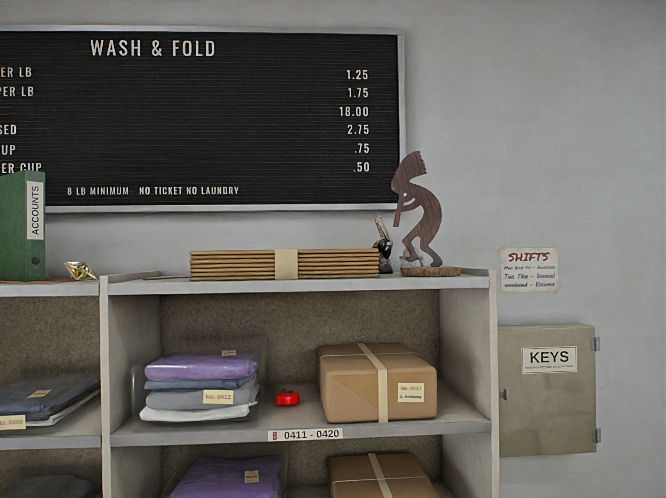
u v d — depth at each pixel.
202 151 1.600
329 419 1.217
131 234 1.614
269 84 1.618
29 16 1.602
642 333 1.729
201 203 1.599
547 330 1.613
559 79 1.723
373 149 1.641
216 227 1.633
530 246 1.706
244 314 1.626
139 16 1.627
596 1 1.738
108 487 1.161
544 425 1.607
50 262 1.594
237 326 1.624
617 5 1.743
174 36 1.600
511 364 1.602
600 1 1.739
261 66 1.620
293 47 1.626
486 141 1.701
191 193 1.595
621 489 1.715
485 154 1.700
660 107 1.748
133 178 1.583
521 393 1.603
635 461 1.720
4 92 1.557
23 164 1.563
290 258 1.235
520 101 1.712
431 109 1.690
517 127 1.710
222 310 1.621
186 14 1.637
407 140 1.682
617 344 1.722
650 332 1.731
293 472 1.629
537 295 1.705
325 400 1.234
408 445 1.656
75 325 1.588
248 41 1.616
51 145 1.567
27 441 1.147
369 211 1.669
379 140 1.640
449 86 1.695
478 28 1.706
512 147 1.707
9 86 1.563
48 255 1.594
